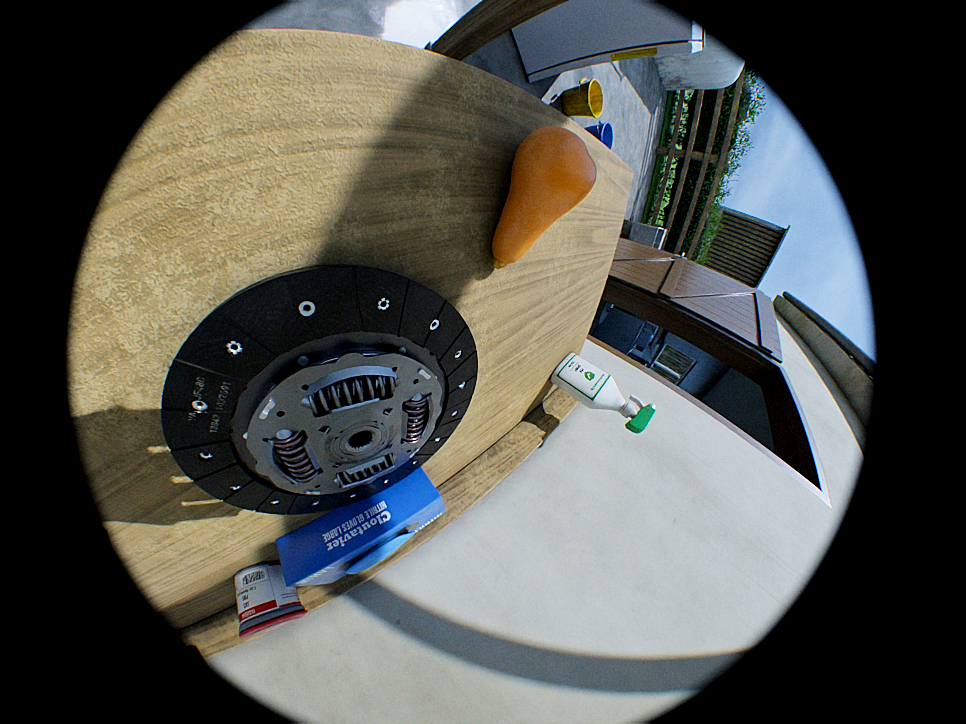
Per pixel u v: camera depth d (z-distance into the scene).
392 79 0.058
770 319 0.834
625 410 0.388
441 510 0.299
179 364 0.054
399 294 0.126
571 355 0.495
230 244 0.060
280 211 0.069
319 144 0.062
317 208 0.080
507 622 0.226
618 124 1.255
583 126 1.062
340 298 0.102
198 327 0.057
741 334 0.858
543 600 0.250
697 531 0.277
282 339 0.090
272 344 0.087
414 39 0.342
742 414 1.625
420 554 0.324
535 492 0.420
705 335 1.060
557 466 0.464
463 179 0.120
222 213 0.051
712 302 1.086
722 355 0.991
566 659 0.162
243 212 0.058
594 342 0.849
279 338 0.088
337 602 0.231
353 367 0.124
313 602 0.203
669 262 1.502
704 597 0.170
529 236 0.144
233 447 0.094
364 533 0.199
